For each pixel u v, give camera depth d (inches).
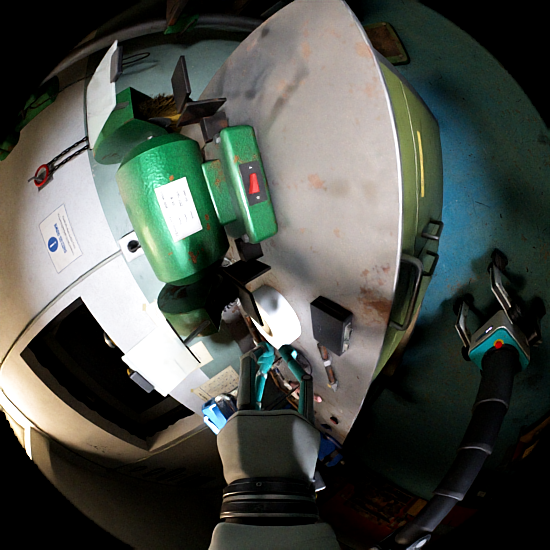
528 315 12.68
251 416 4.34
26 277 8.83
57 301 13.82
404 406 58.60
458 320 24.34
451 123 14.93
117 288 20.63
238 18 6.81
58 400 12.32
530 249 10.81
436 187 15.35
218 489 58.67
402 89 5.90
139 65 9.23
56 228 11.95
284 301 16.06
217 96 8.94
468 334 21.25
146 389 6.83
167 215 7.58
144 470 27.99
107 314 20.17
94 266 17.58
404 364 51.22
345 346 11.05
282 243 12.36
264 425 4.07
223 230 10.87
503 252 17.00
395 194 5.25
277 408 58.32
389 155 4.64
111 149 5.65
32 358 9.92
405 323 10.93
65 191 11.48
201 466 44.29
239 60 5.73
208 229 9.36
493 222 17.21
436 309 35.37
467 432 8.57
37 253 10.13
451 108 12.91
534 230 8.92
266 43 4.13
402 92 5.94
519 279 14.51
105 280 19.14
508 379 8.08
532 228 9.28
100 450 18.05
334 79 4.06
